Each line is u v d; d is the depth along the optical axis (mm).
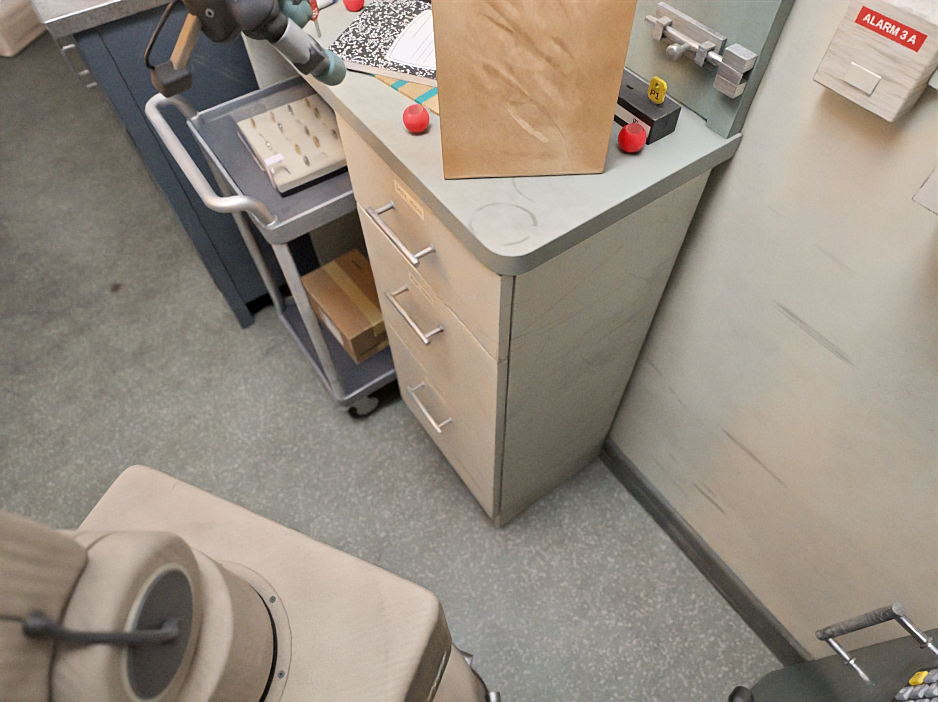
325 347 1233
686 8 666
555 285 718
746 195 746
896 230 613
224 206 881
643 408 1222
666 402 1139
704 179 756
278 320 1760
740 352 898
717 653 1252
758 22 599
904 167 576
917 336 651
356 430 1556
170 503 589
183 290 1831
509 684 1229
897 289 643
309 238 1653
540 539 1391
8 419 1595
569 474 1441
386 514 1431
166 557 363
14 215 2031
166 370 1671
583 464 1454
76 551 317
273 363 1677
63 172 2150
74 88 2439
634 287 867
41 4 1011
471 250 649
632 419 1285
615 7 522
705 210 815
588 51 552
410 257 750
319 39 839
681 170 677
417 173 678
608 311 872
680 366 1043
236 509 587
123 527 576
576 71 567
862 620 787
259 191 1013
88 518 582
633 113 690
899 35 496
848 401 774
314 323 1160
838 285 701
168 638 338
